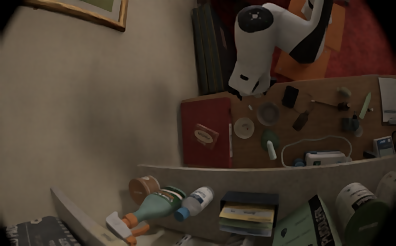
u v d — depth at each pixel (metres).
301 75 1.217
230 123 0.719
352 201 0.170
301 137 0.582
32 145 0.271
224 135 0.707
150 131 0.679
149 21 0.695
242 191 0.347
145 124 0.657
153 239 0.424
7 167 0.197
